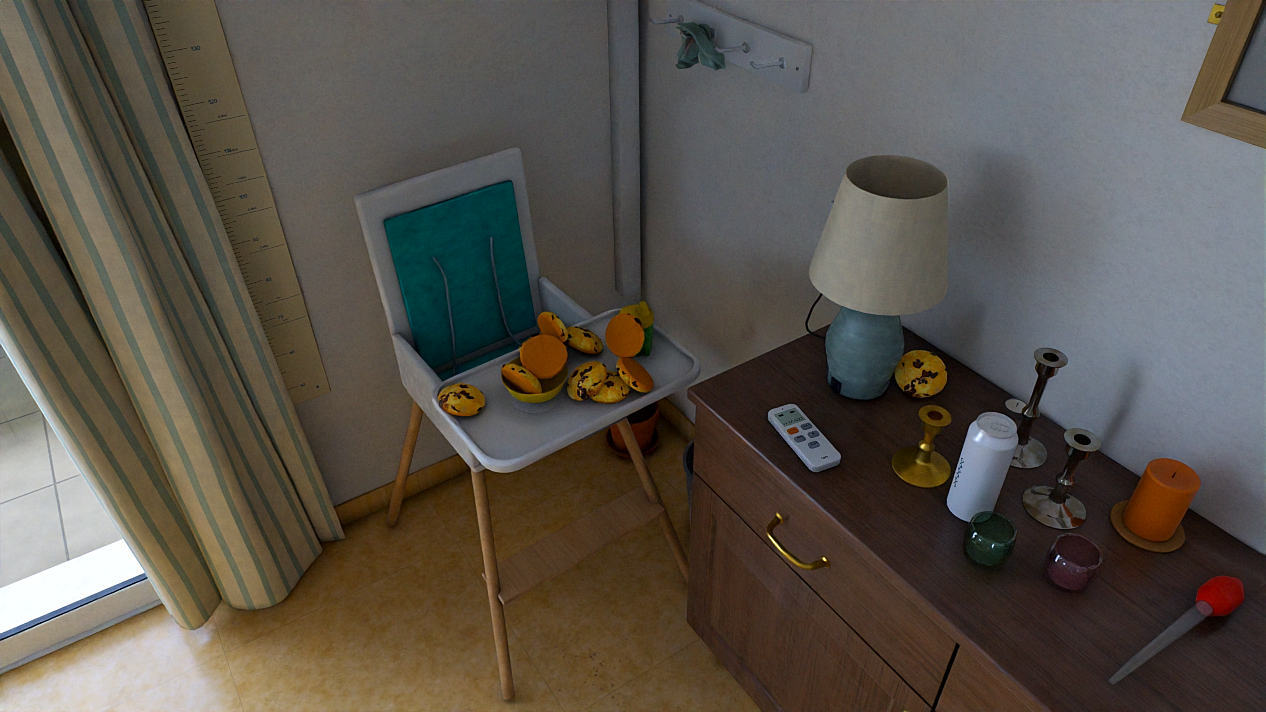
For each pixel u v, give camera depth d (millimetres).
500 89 1951
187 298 1663
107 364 1650
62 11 1318
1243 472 1203
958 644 1163
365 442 2255
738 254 2053
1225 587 1118
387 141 1864
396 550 2278
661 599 2146
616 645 2044
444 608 2132
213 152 1664
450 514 2376
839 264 1312
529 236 1963
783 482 1361
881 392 1485
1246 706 1034
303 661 2019
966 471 1220
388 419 2259
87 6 1342
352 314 2036
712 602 1800
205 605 2058
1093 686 1058
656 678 1974
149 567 1883
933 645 1198
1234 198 1088
